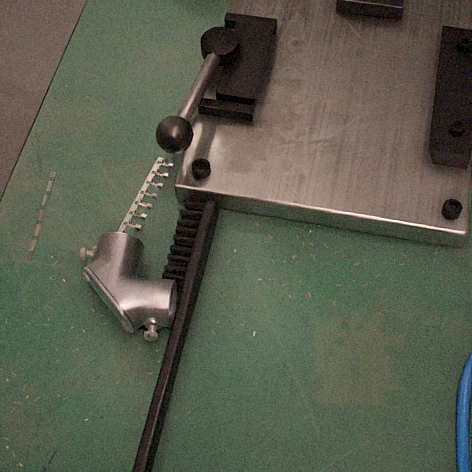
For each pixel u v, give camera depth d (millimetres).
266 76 452
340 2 468
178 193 422
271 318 395
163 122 395
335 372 380
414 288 400
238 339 390
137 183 438
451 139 411
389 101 440
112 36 493
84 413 374
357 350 385
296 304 398
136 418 372
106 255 390
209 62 428
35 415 374
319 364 382
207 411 373
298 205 409
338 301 398
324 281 404
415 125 431
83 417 373
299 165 420
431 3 476
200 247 401
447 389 374
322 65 454
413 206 406
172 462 361
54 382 382
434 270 405
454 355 382
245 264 411
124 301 376
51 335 394
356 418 368
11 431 371
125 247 393
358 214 405
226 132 433
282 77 451
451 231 398
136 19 500
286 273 407
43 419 373
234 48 434
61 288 407
